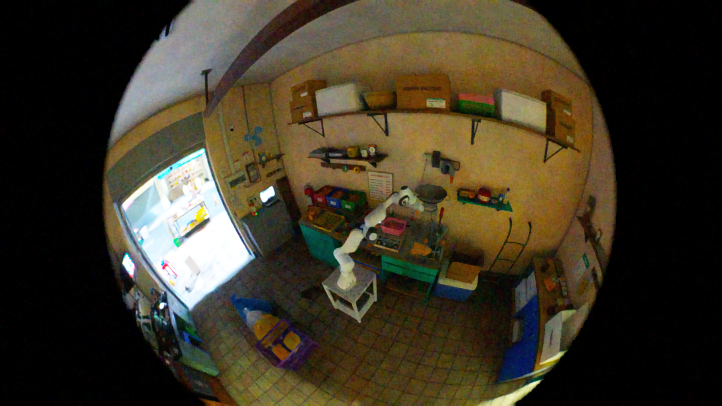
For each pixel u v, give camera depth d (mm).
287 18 266
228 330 1285
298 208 3368
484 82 973
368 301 1801
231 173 2123
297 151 2661
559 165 760
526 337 517
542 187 999
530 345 376
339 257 1382
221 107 1642
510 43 535
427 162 1656
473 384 543
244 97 1941
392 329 1534
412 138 1661
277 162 2909
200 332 1013
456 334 1259
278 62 1500
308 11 249
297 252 2847
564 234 859
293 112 1796
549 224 1027
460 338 1191
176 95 758
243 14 347
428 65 1177
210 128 1609
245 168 2341
